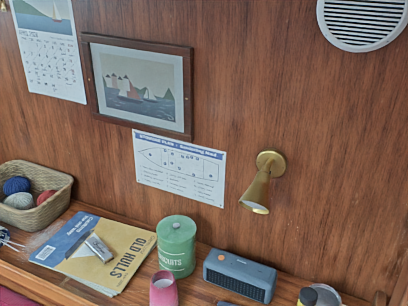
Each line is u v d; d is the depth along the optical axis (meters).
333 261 0.892
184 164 0.958
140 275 0.958
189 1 0.756
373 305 0.864
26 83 1.081
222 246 1.034
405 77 0.648
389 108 0.682
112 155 1.062
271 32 0.712
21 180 1.205
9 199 1.117
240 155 0.871
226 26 0.745
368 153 0.737
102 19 0.867
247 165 0.875
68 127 1.089
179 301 0.892
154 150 0.982
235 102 0.813
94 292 0.912
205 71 0.811
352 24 0.633
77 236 1.054
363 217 0.805
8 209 1.033
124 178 1.084
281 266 0.972
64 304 0.872
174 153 0.956
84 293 0.909
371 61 0.660
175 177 0.993
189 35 0.789
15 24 0.993
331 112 0.732
